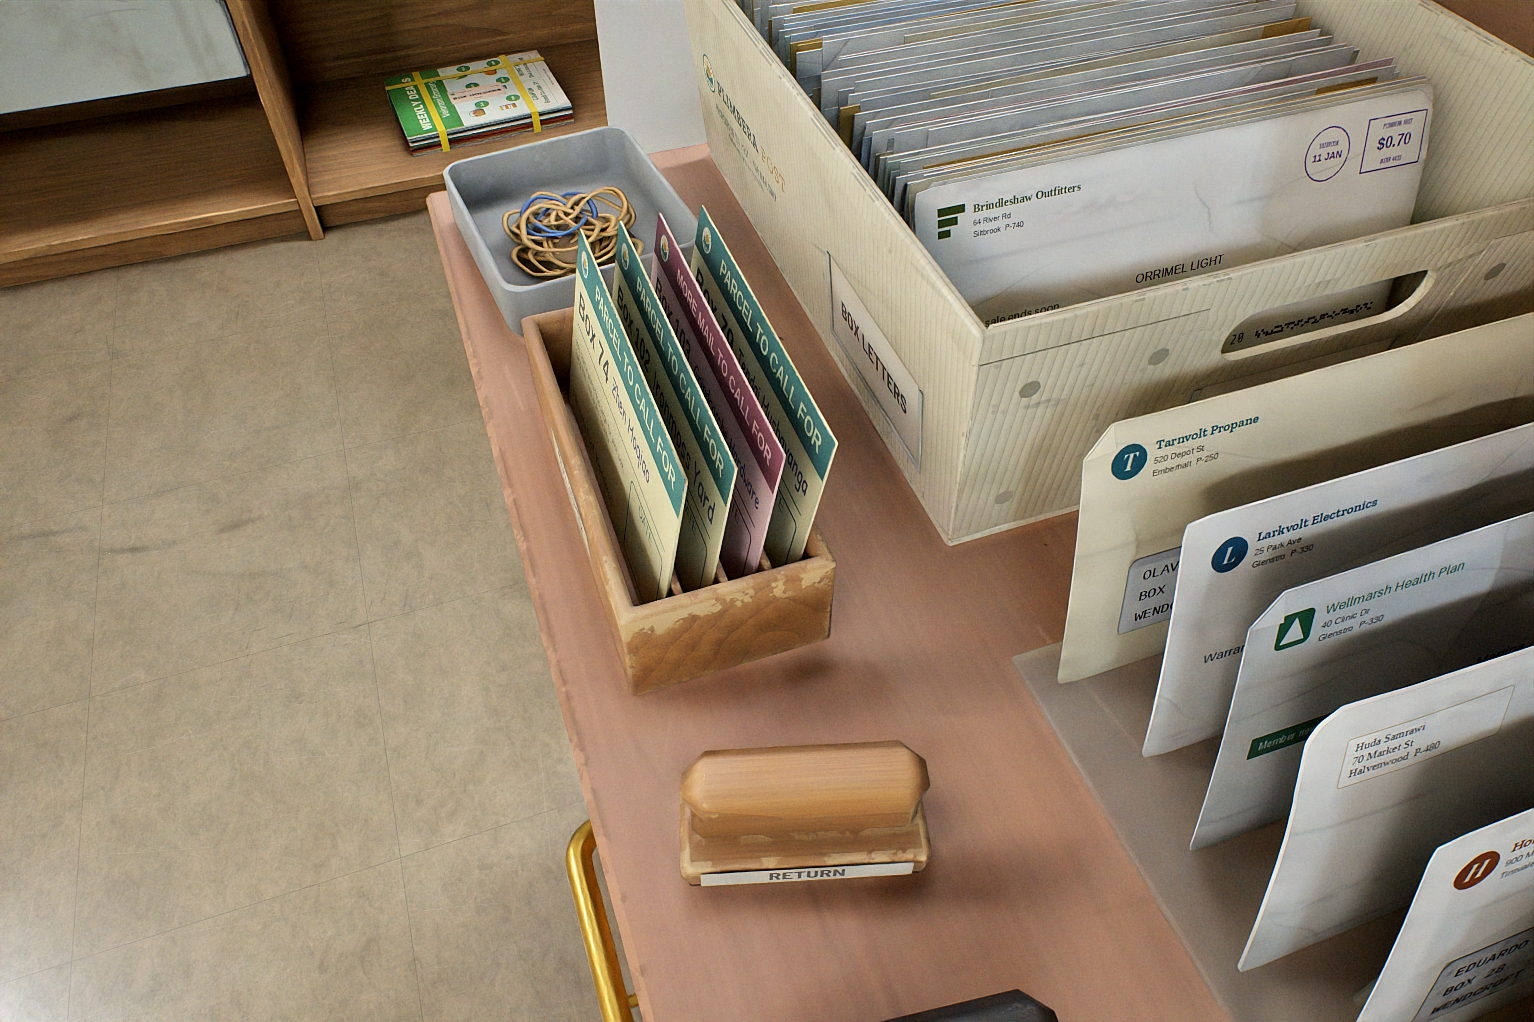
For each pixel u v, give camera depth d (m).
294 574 1.328
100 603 1.299
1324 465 0.355
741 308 0.398
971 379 0.343
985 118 0.435
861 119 0.448
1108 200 0.427
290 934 1.038
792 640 0.387
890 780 0.309
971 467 0.381
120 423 1.505
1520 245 0.389
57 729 1.185
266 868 1.081
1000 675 0.385
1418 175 0.472
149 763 1.158
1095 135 0.430
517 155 0.563
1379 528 0.326
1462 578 0.298
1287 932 0.302
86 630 1.273
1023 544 0.425
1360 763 0.262
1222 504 0.349
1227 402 0.327
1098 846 0.343
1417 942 0.253
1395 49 0.490
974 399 0.349
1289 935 0.303
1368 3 0.498
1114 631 0.368
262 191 1.747
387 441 1.481
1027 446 0.383
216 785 1.141
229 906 1.056
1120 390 0.374
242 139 1.854
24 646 1.258
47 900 1.060
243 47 1.549
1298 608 0.281
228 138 1.856
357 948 1.029
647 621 0.350
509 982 1.008
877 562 0.419
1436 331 0.418
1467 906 0.250
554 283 0.486
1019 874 0.337
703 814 0.308
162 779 1.146
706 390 0.394
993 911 0.329
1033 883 0.335
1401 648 0.307
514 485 0.446
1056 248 0.430
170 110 1.920
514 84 1.905
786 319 0.518
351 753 1.166
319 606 1.296
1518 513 0.346
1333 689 0.306
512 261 0.544
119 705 1.205
